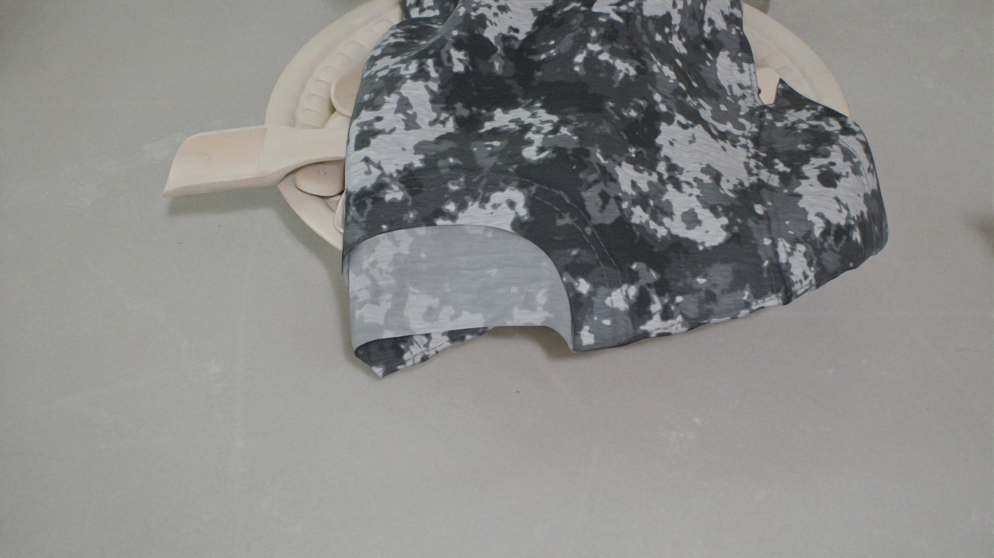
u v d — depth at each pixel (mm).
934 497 637
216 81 841
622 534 625
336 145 674
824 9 887
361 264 638
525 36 701
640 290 631
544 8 712
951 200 768
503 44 695
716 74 726
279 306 718
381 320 637
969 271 732
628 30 698
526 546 621
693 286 638
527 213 638
